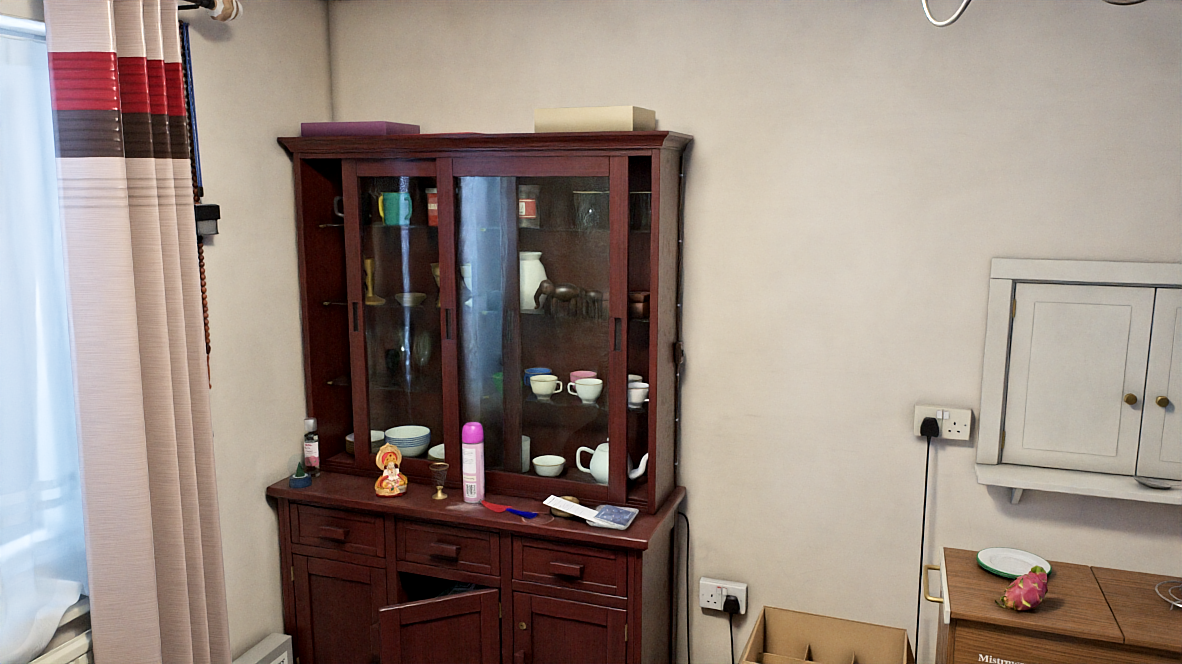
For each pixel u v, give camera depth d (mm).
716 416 2704
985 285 2392
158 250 2061
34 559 2173
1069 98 2256
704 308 2663
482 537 2534
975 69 2317
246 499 2690
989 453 2444
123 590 2087
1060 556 2437
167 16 2070
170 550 2185
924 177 2400
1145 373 2301
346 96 2960
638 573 2385
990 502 2476
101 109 1927
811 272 2541
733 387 2672
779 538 2699
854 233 2484
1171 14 2156
